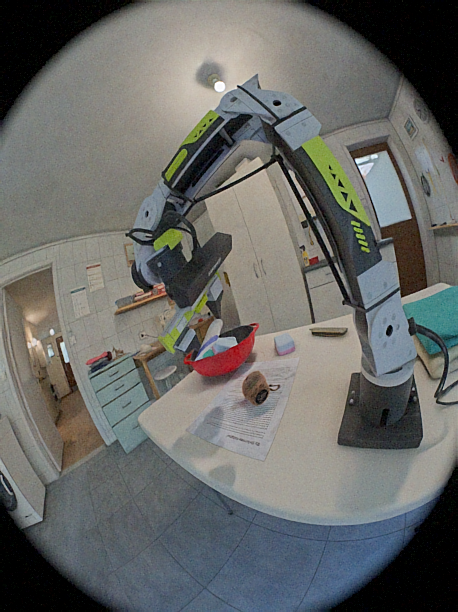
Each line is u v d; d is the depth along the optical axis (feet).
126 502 1.950
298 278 4.779
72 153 1.634
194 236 0.566
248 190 4.980
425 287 2.434
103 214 4.537
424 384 0.242
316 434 0.585
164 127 2.695
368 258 0.332
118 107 1.469
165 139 3.109
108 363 4.273
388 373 0.342
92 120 1.319
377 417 0.351
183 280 0.600
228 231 5.935
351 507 0.180
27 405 1.962
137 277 0.886
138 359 4.546
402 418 0.251
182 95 1.941
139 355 5.074
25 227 1.789
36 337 7.078
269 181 4.436
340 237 0.391
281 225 4.669
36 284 4.259
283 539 0.944
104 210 4.389
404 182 2.005
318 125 0.290
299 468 0.473
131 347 6.037
